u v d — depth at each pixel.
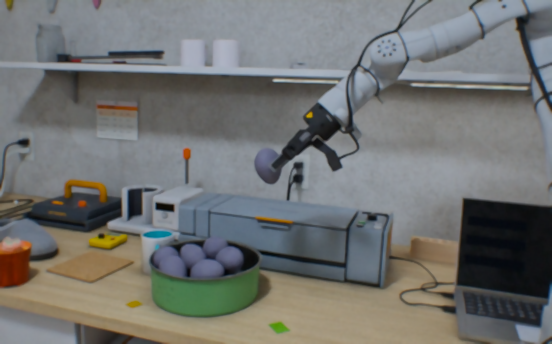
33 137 1.874
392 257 1.236
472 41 0.937
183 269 0.993
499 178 1.360
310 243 1.175
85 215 1.493
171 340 0.918
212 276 0.955
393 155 1.445
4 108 1.903
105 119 1.752
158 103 1.677
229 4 1.539
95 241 1.341
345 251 1.152
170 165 1.699
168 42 1.629
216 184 1.652
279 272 1.217
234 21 1.543
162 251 1.043
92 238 1.360
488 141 1.355
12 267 1.065
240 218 1.226
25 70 1.842
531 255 1.085
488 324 0.951
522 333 0.920
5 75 1.877
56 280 1.121
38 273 1.157
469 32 0.926
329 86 1.476
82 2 1.714
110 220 1.576
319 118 0.962
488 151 1.359
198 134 1.645
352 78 0.967
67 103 1.802
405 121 1.419
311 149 1.525
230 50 1.391
